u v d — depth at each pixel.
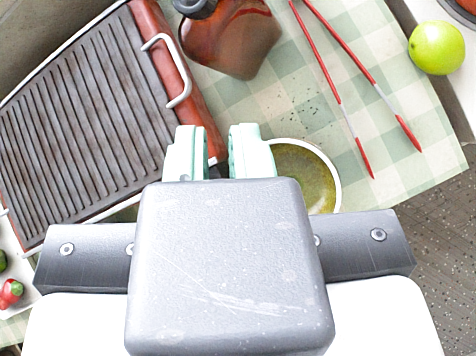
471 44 0.377
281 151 0.438
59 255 0.079
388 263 0.080
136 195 0.432
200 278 0.053
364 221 0.090
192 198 0.065
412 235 1.232
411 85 0.401
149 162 0.413
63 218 0.468
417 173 0.414
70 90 0.436
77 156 0.446
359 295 0.073
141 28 0.405
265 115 0.455
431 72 0.364
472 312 1.196
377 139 0.422
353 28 0.409
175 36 0.472
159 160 0.413
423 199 1.205
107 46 0.412
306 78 0.434
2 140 0.484
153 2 0.425
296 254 0.056
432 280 1.230
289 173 0.444
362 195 0.436
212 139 0.411
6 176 0.489
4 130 0.478
